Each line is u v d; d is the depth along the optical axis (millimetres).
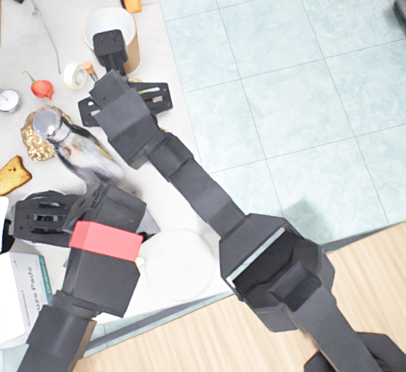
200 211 402
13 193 681
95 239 312
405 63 1559
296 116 1516
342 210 1402
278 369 596
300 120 1510
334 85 1548
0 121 723
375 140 1472
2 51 767
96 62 750
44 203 441
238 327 616
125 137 418
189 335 616
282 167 1459
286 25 1637
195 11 1679
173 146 418
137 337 619
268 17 1652
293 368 595
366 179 1431
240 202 1428
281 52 1601
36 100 732
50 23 781
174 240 645
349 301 619
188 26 1658
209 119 1530
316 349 601
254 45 1616
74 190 678
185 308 1205
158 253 640
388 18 1623
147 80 733
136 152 415
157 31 764
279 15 1652
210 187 408
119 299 322
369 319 610
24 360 292
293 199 1422
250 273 385
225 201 404
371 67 1561
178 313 1328
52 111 435
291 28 1631
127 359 610
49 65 753
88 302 305
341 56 1582
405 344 597
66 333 296
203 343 611
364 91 1533
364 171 1440
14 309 515
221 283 621
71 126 471
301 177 1445
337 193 1421
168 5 1694
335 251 643
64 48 763
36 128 430
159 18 772
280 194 1430
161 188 671
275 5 1668
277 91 1551
